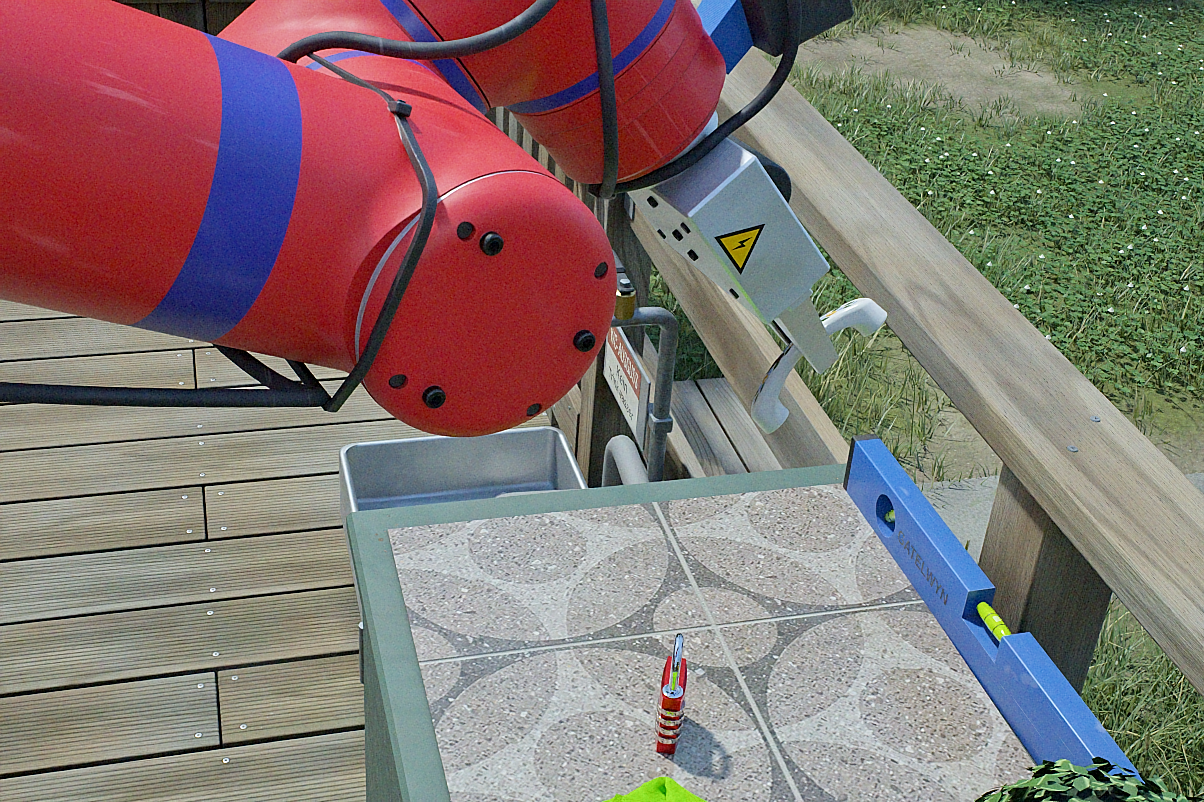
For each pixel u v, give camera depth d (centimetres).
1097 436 103.7
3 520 233.0
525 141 261.9
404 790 93.7
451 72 62.9
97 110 43.1
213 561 228.0
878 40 624.1
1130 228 484.0
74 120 42.6
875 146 519.9
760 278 73.0
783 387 154.1
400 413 51.8
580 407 233.1
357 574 111.8
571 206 51.0
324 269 48.1
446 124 52.5
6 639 210.4
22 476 242.9
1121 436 103.9
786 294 74.0
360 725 201.0
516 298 51.2
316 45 56.4
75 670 206.1
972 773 97.6
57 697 201.6
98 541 230.1
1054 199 488.9
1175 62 614.7
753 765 96.9
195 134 44.9
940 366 113.6
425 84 57.1
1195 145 539.6
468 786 93.8
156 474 245.8
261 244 46.7
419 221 48.1
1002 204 479.8
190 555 228.8
